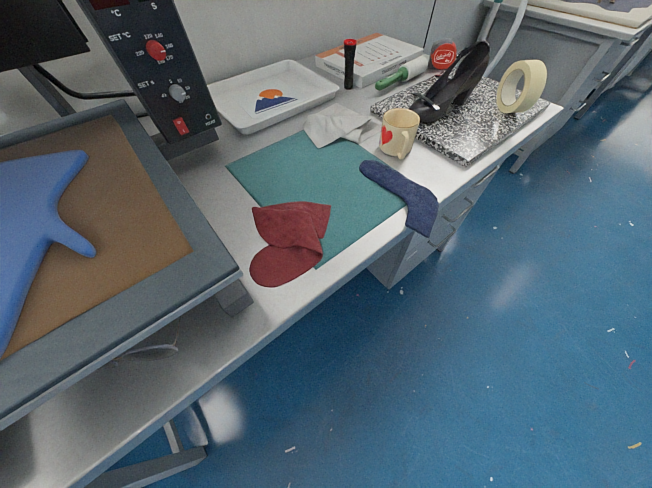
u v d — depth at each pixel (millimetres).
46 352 234
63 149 408
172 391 331
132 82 431
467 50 611
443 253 1379
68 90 518
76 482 286
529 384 1023
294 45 890
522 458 894
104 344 237
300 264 434
